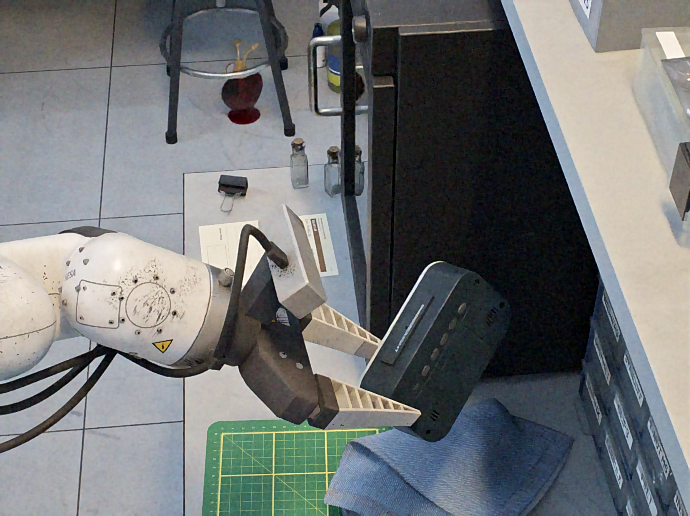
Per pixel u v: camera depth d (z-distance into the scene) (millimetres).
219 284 845
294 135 2927
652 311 642
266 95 3048
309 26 3280
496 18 946
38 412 2300
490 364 1202
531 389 1221
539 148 1020
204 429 1185
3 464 2211
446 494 1108
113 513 2132
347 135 1317
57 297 862
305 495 1124
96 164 2848
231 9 3002
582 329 1180
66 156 2871
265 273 849
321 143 2903
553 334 1181
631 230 690
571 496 1125
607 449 1124
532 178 1042
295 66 3141
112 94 3054
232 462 1152
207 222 1408
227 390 1221
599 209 703
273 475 1141
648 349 623
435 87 967
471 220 1068
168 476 2190
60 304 863
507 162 1027
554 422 1190
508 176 1038
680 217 698
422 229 1070
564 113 771
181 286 820
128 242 814
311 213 1419
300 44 3216
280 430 1180
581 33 839
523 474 1136
